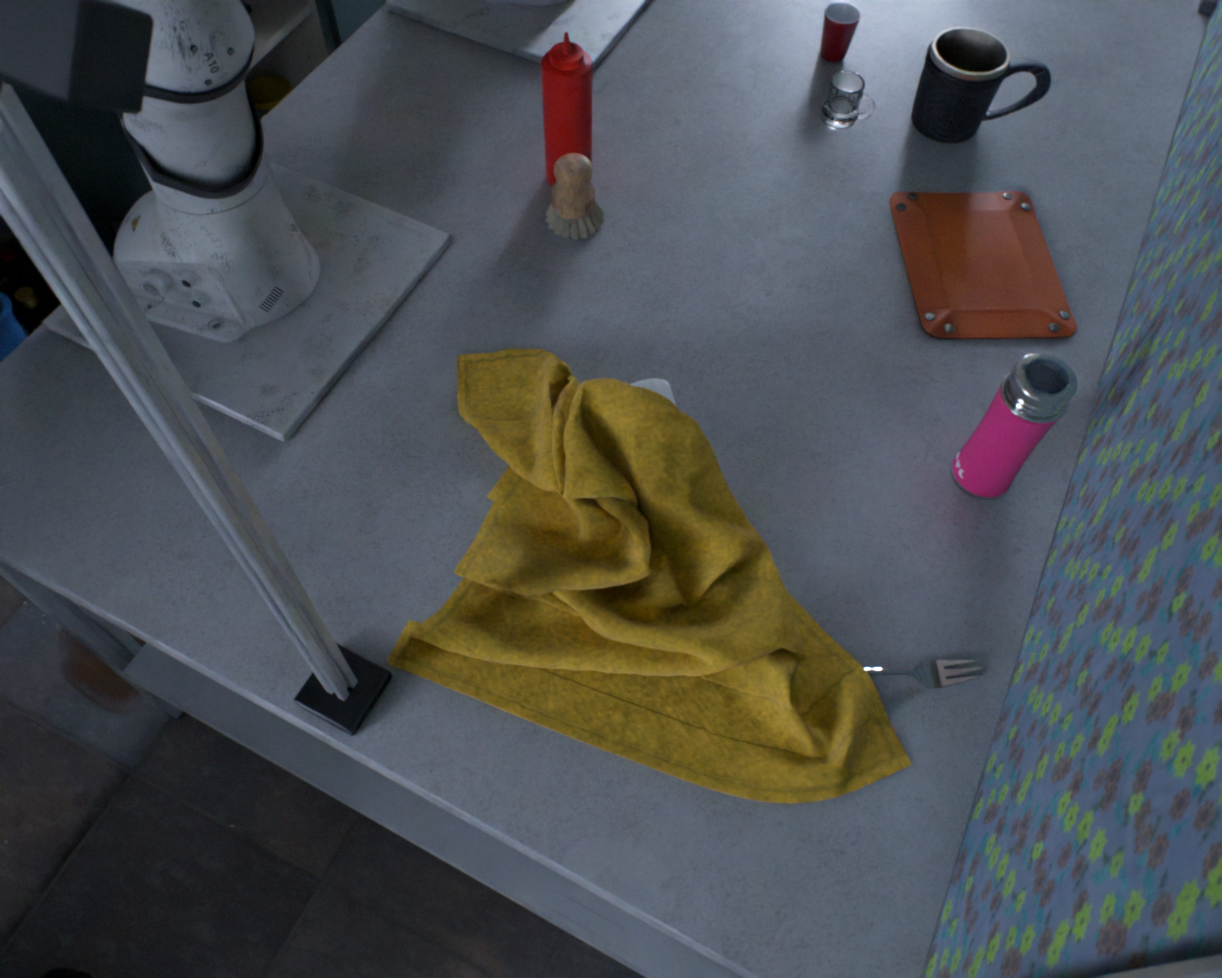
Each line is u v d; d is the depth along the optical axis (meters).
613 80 1.260
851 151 1.198
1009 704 0.817
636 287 1.075
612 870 0.758
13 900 1.389
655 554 0.874
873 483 0.948
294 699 0.812
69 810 1.455
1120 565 0.688
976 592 0.889
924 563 0.903
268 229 0.958
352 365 1.010
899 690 0.839
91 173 1.598
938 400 1.002
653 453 0.882
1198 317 0.767
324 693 0.815
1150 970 0.371
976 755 0.811
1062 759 0.631
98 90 0.267
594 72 1.268
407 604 0.872
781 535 0.916
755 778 0.794
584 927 1.172
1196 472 0.619
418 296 1.061
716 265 1.094
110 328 0.407
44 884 1.401
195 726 1.524
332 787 1.252
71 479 0.933
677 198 1.149
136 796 1.467
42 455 0.946
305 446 0.957
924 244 1.109
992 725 0.825
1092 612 0.704
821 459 0.961
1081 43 1.322
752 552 0.888
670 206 1.142
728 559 0.875
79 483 0.931
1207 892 0.395
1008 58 1.137
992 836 0.705
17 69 0.264
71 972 1.270
